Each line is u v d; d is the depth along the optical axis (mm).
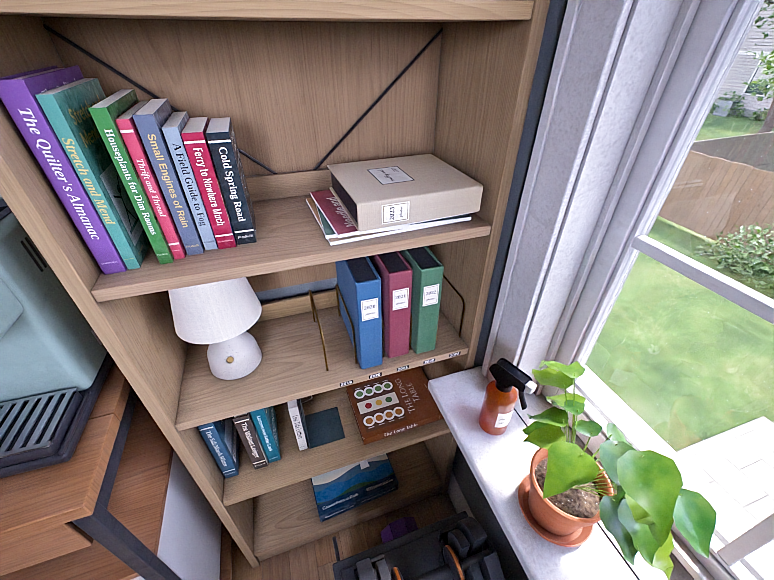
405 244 620
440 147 789
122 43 560
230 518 925
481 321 803
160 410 646
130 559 593
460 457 1162
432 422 1061
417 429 1042
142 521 693
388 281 694
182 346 820
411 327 801
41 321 514
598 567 557
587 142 480
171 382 712
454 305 879
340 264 785
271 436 900
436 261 728
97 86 526
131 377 587
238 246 594
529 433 590
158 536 678
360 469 1244
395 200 585
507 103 554
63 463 524
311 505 1198
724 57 403
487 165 635
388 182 643
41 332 518
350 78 687
